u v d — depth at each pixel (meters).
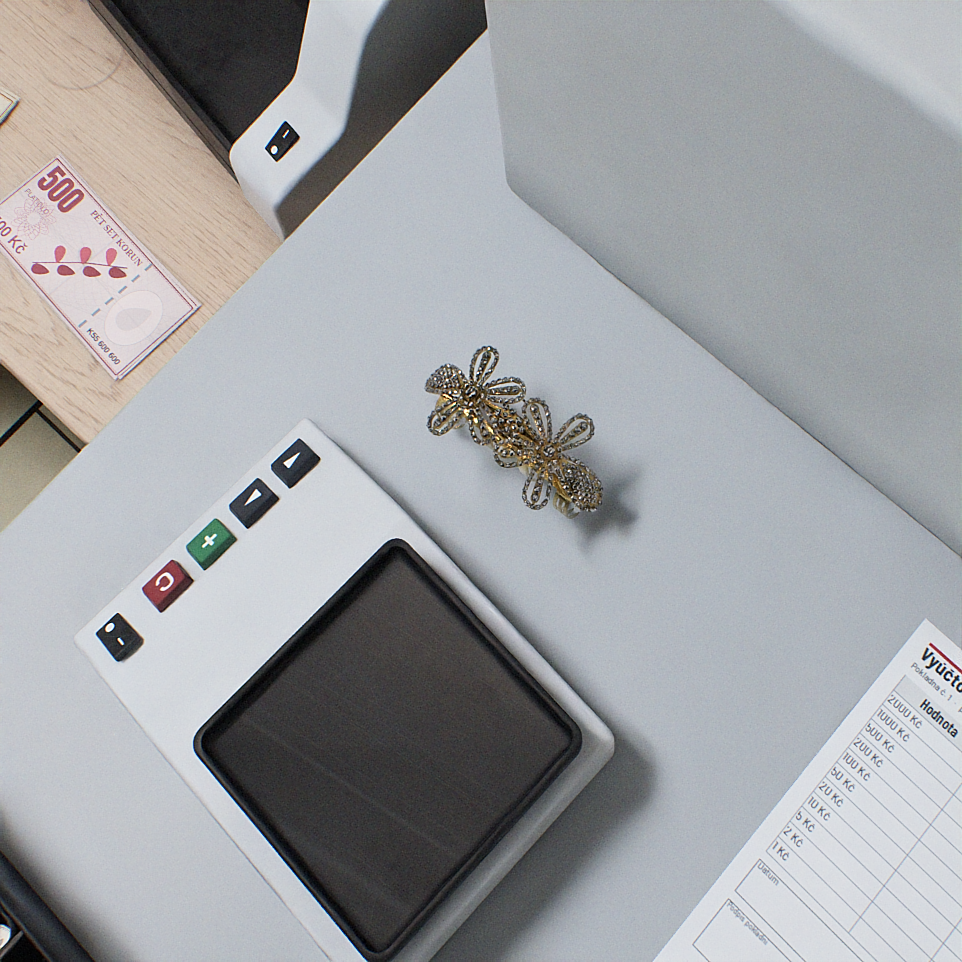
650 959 0.609
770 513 0.674
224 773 0.580
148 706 0.617
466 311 0.715
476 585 0.667
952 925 0.608
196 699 0.614
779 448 0.685
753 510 0.675
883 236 0.515
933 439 0.596
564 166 0.665
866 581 0.661
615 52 0.559
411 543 0.632
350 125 0.844
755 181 0.551
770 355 0.650
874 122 0.471
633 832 0.627
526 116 0.656
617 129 0.602
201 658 0.623
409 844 0.574
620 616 0.660
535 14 0.583
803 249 0.562
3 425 1.705
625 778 0.635
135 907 0.624
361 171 0.745
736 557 0.667
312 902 0.582
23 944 0.576
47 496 0.690
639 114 0.579
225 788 0.577
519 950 0.612
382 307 0.718
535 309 0.714
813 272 0.569
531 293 0.717
